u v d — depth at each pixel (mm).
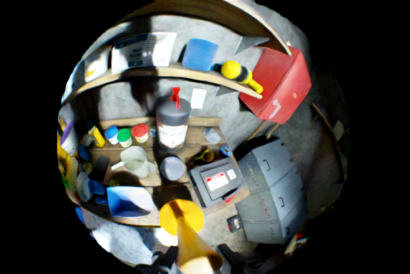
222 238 767
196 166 513
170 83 414
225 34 231
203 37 242
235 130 981
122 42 67
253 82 348
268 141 1299
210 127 757
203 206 353
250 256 444
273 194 619
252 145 1581
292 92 348
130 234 196
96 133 274
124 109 414
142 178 371
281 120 604
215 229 861
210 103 607
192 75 234
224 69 279
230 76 285
